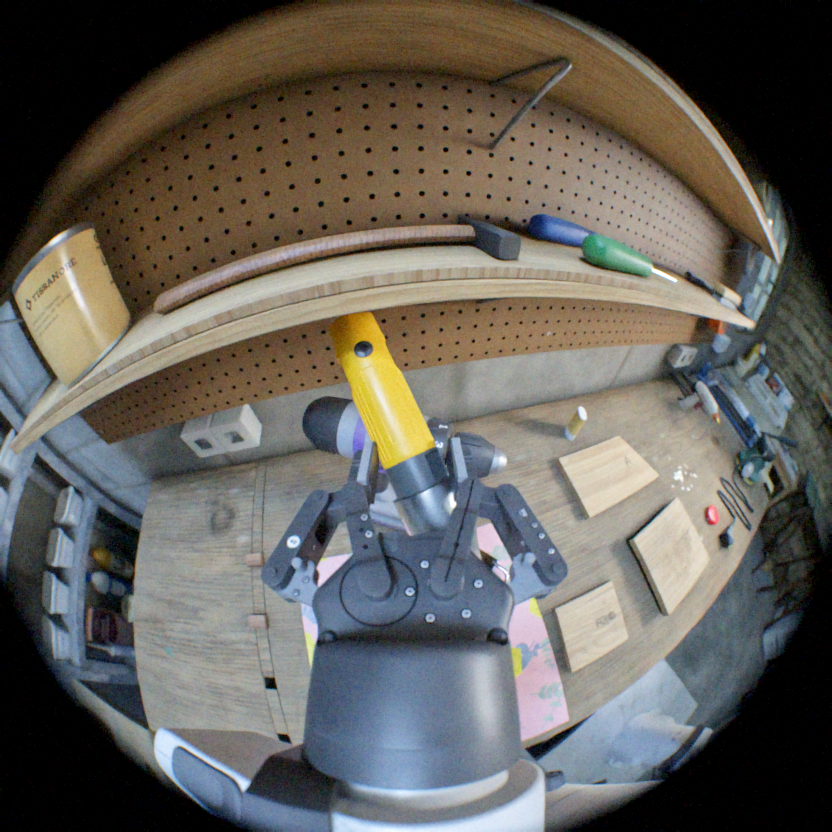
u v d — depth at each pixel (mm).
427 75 98
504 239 150
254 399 358
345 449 262
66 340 85
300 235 214
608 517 404
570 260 185
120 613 411
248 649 275
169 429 396
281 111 105
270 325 129
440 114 137
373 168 177
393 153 168
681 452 473
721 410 586
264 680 246
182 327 110
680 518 343
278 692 234
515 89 107
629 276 182
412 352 366
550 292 150
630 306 366
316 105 110
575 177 192
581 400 598
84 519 340
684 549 301
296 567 100
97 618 282
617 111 74
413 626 80
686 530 324
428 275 130
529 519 114
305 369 344
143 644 216
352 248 169
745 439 469
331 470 498
